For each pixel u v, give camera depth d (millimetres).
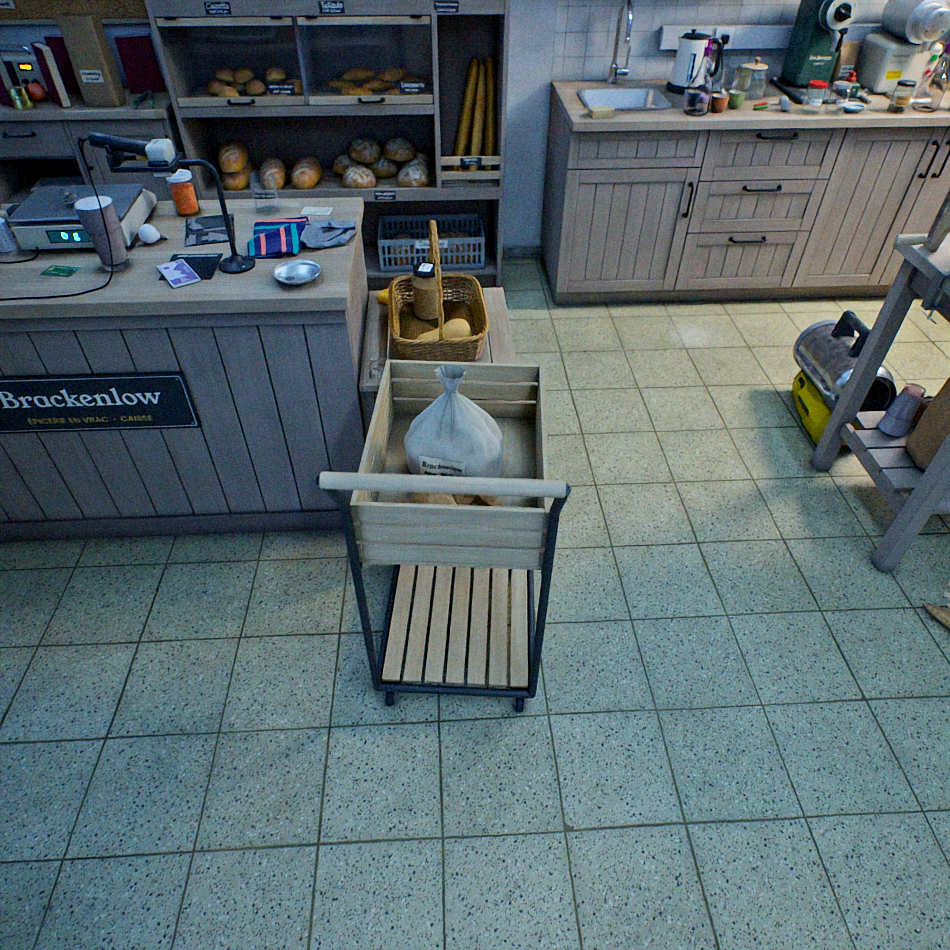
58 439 2068
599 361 3148
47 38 2970
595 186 3055
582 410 2882
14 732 1849
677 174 3033
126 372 1917
